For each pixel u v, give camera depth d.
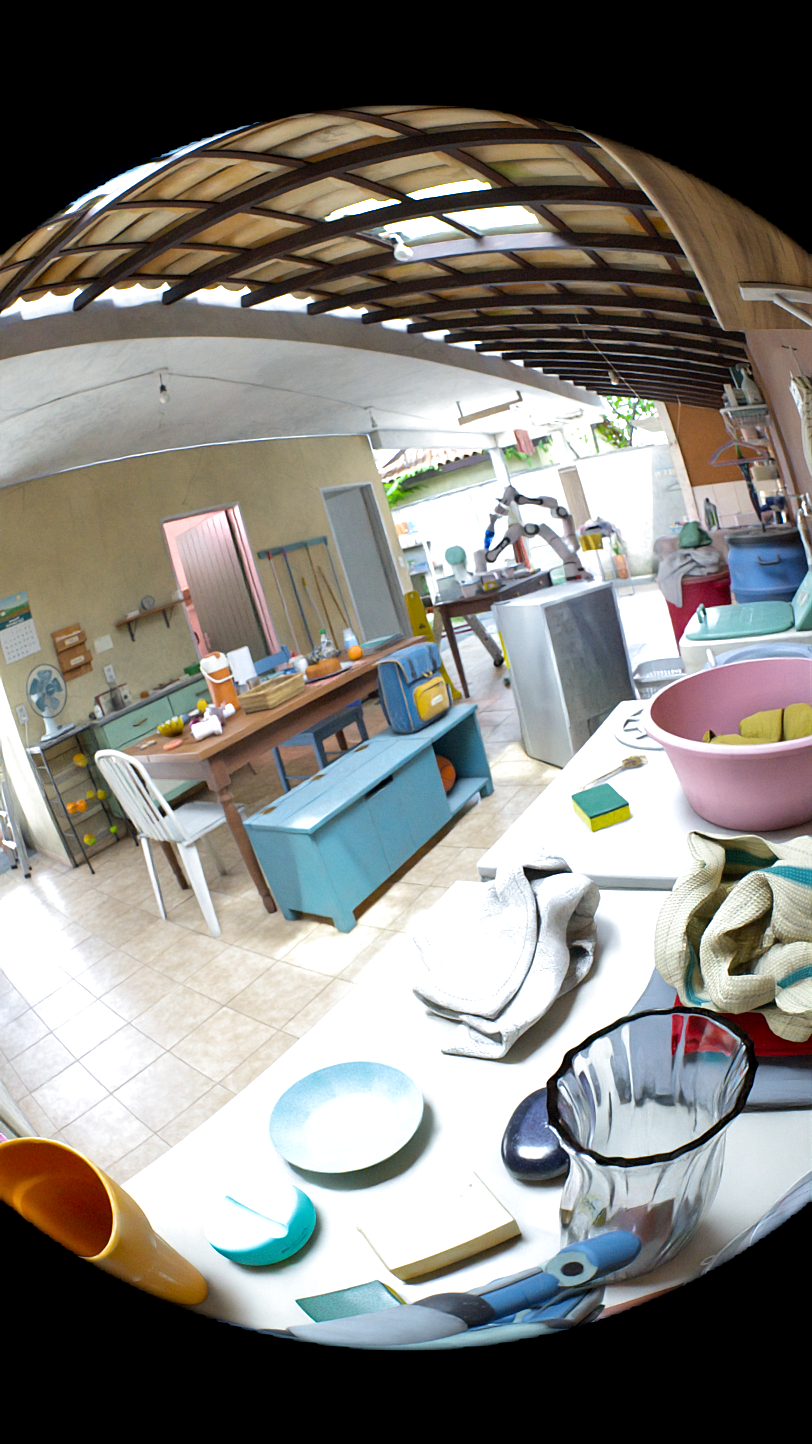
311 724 2.785
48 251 0.886
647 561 9.238
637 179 0.086
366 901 2.431
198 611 5.705
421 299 3.017
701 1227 0.183
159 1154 1.216
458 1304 0.062
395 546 6.746
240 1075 1.558
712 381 4.218
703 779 0.641
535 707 3.154
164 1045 1.743
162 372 2.705
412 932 0.576
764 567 2.169
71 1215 0.204
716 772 0.614
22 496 3.358
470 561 11.090
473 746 3.069
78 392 2.442
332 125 0.690
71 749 3.725
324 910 2.246
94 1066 1.637
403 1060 0.435
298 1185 0.316
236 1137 0.372
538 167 0.967
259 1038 1.726
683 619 3.579
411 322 3.650
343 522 6.789
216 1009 1.918
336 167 0.913
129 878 3.270
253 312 2.515
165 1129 1.327
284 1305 0.186
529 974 0.465
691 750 0.611
